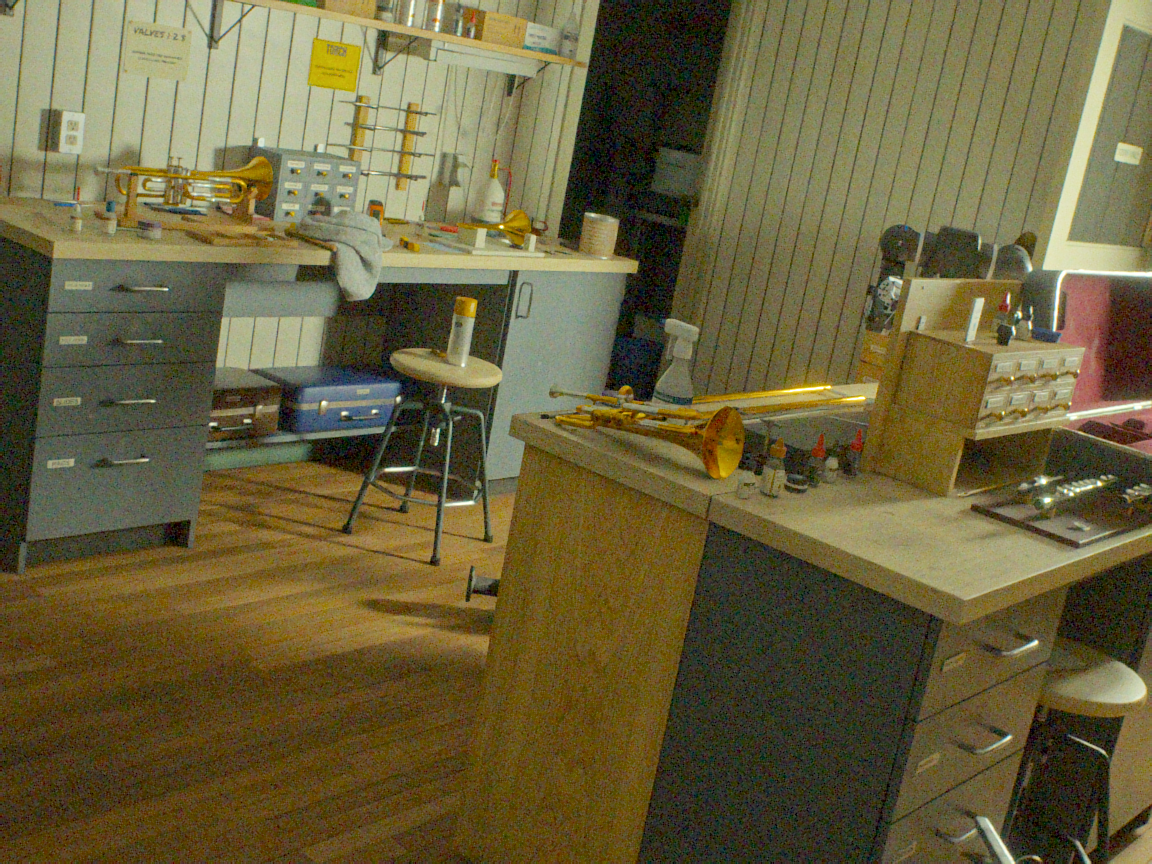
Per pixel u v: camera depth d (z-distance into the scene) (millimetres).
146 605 3553
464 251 4461
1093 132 4370
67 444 3565
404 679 3414
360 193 4809
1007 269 3809
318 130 4602
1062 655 2714
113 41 3984
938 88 5641
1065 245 4469
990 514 2457
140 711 3026
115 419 3648
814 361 6086
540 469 2523
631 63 9397
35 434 3492
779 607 2208
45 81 3870
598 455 2413
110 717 2978
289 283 4657
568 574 2494
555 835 2551
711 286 6416
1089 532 2433
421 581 4056
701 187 6360
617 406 2440
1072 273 2878
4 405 3581
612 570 2427
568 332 4909
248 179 4049
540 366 4850
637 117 9391
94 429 3611
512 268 4559
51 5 3821
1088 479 2811
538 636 2550
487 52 4810
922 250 3847
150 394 3706
